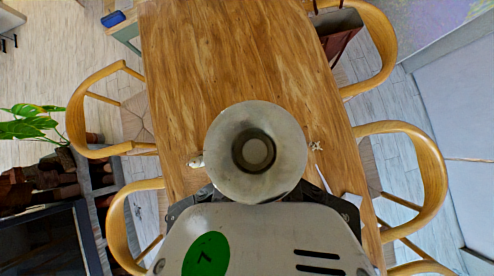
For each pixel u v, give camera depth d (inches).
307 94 16.48
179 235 2.00
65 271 28.04
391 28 17.07
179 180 17.60
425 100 40.02
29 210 57.28
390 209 40.60
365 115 43.41
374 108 43.17
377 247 14.43
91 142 48.56
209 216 2.27
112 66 22.95
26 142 60.06
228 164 2.31
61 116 57.94
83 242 32.95
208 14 18.71
